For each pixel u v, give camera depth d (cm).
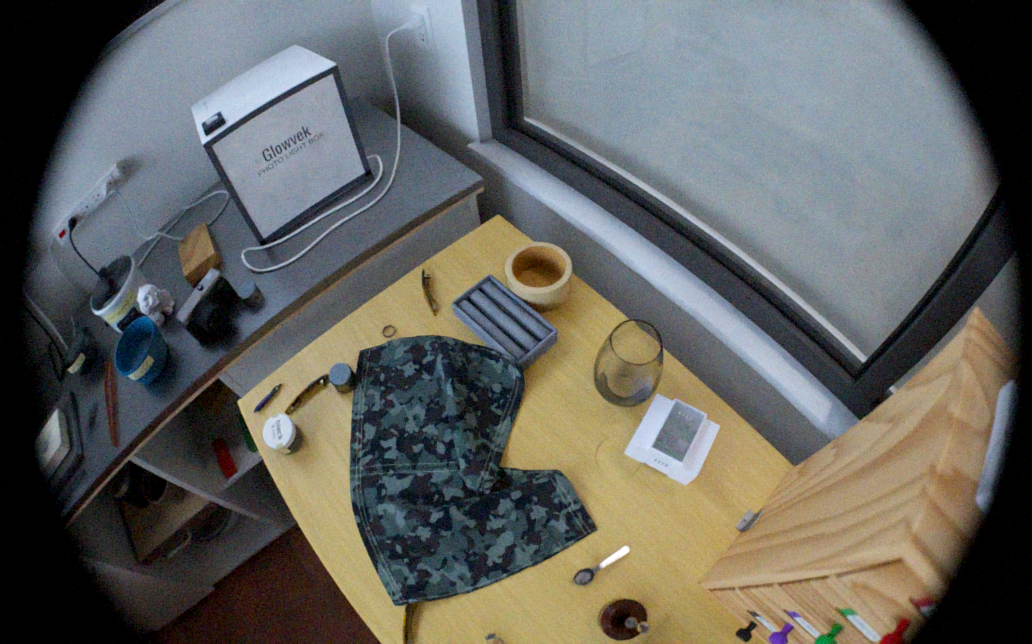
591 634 43.0
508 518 50.9
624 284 82.8
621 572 47.0
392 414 59.2
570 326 65.4
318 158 70.4
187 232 78.9
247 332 63.2
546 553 48.7
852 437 35.0
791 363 60.8
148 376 56.9
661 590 45.2
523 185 84.7
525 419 58.4
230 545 107.8
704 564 46.3
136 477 77.0
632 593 45.4
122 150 63.2
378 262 78.5
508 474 54.2
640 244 74.4
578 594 45.9
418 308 68.6
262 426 58.9
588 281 92.6
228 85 64.6
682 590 44.9
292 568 112.9
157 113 65.4
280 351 74.0
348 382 60.1
